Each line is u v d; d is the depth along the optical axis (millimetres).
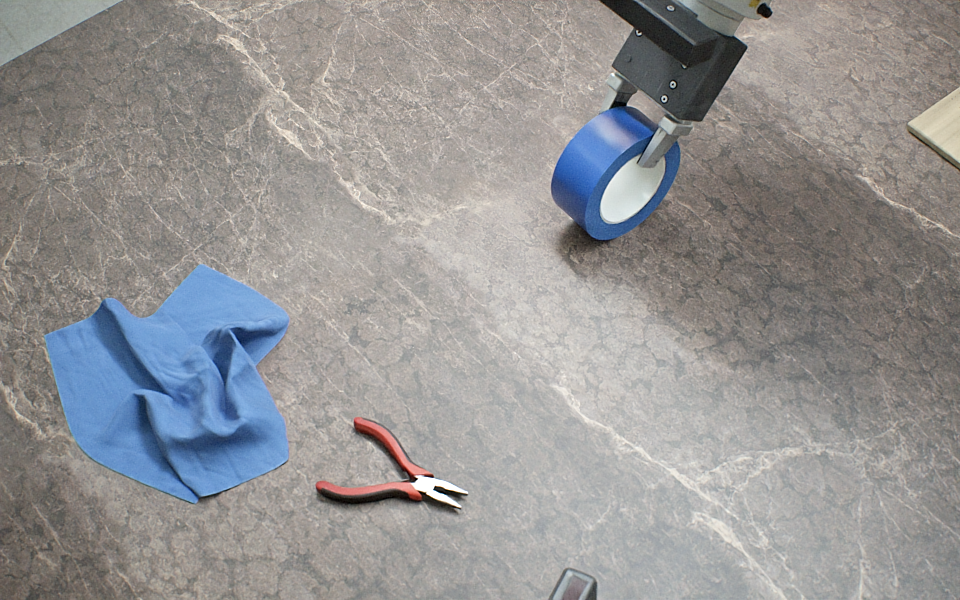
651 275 1229
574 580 923
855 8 1441
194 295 1246
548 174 1313
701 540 1064
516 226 1275
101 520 1106
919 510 1065
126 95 1424
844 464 1097
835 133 1326
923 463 1091
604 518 1081
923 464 1091
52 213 1325
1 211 1332
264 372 1189
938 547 1043
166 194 1329
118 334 1218
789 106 1352
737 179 1295
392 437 1127
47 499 1121
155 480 1126
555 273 1238
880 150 1309
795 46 1407
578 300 1217
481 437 1135
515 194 1300
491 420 1145
